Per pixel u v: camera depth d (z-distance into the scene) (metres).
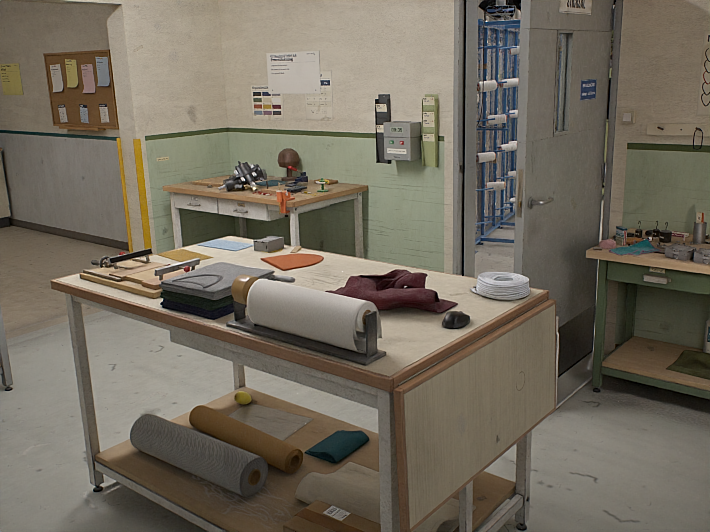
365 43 4.860
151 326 4.983
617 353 3.843
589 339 4.228
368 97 4.940
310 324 1.979
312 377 2.148
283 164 5.346
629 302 4.031
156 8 5.231
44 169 7.817
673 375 3.559
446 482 2.032
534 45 3.215
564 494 2.909
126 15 5.057
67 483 3.098
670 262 3.328
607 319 4.217
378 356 1.939
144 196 5.365
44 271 6.476
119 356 4.470
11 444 3.443
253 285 2.130
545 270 3.635
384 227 5.095
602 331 3.697
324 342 1.995
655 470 3.062
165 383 4.060
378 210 5.096
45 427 3.597
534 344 2.377
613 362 3.730
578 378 3.965
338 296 1.968
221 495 2.660
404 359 1.938
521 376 2.328
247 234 6.010
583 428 3.425
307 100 5.283
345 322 1.900
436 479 1.988
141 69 5.204
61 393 3.976
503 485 2.673
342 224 5.334
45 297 5.712
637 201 3.965
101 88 6.829
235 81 5.710
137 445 2.935
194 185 5.314
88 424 2.940
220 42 5.708
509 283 2.385
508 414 2.285
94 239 7.478
